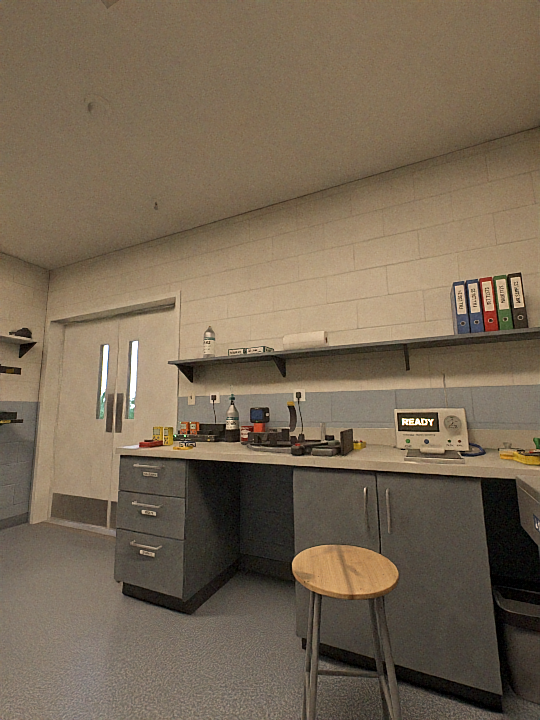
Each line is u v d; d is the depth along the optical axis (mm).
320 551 1186
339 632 1412
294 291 2422
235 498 2300
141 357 3189
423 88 1666
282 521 2236
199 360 2405
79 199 2502
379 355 2110
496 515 1752
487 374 1851
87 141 1965
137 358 3205
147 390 3102
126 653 1523
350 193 2339
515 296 1654
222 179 2306
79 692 1315
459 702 1248
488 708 1221
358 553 1165
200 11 1331
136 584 1891
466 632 1230
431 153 2095
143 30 1395
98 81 1608
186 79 1604
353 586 951
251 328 2535
